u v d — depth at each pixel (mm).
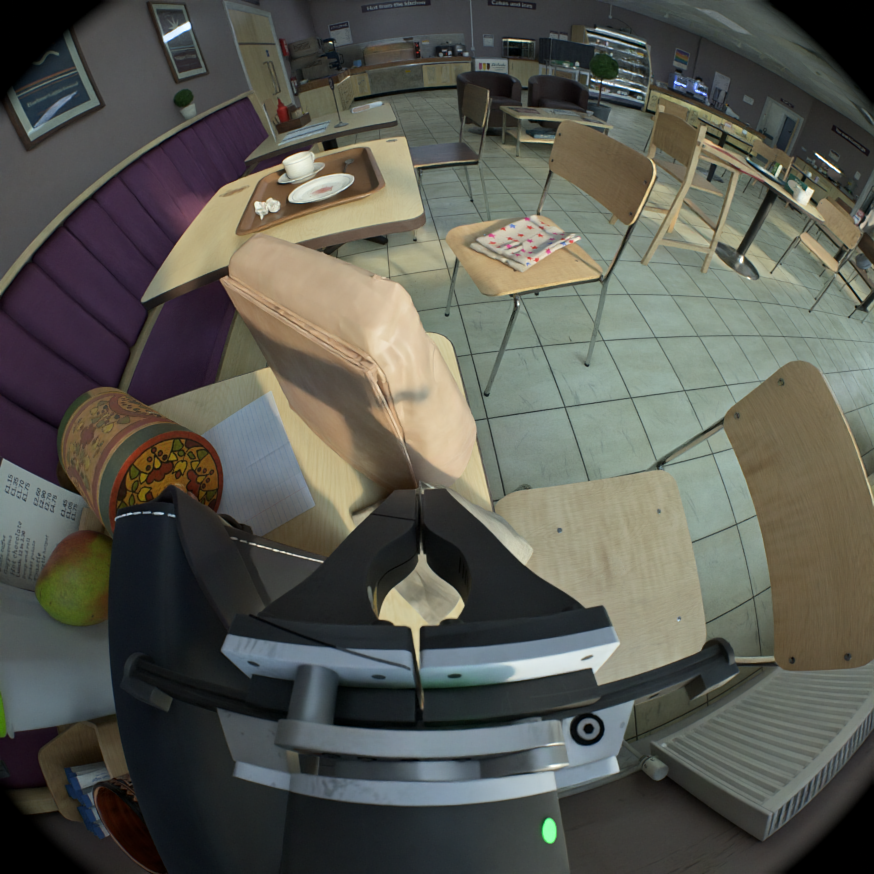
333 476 330
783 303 1416
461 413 224
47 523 232
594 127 2724
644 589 505
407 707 57
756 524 904
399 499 120
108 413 234
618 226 1716
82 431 217
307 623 63
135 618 71
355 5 2723
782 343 1263
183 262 586
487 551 95
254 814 64
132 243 824
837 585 196
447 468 269
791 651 237
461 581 102
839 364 1181
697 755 408
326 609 76
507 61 4064
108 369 755
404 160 691
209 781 56
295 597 79
